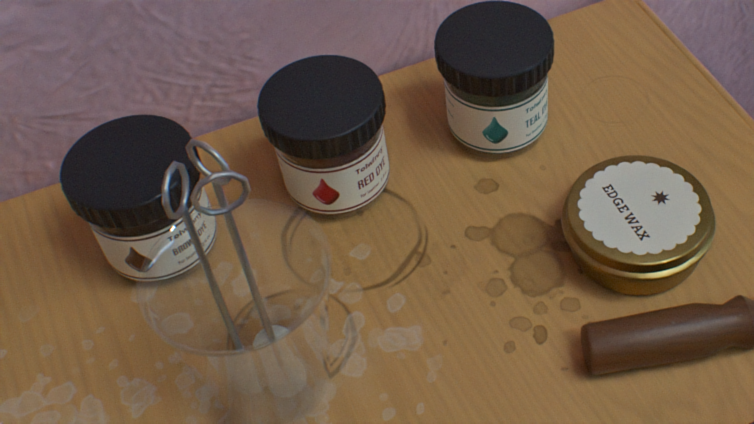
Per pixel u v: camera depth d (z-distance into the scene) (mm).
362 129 470
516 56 496
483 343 462
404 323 470
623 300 475
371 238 503
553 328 466
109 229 463
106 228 464
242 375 431
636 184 485
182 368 457
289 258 496
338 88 484
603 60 584
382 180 510
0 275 494
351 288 484
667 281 470
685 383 446
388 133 551
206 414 442
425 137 548
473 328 467
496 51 498
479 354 458
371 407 442
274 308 477
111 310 479
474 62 493
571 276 485
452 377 451
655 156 534
